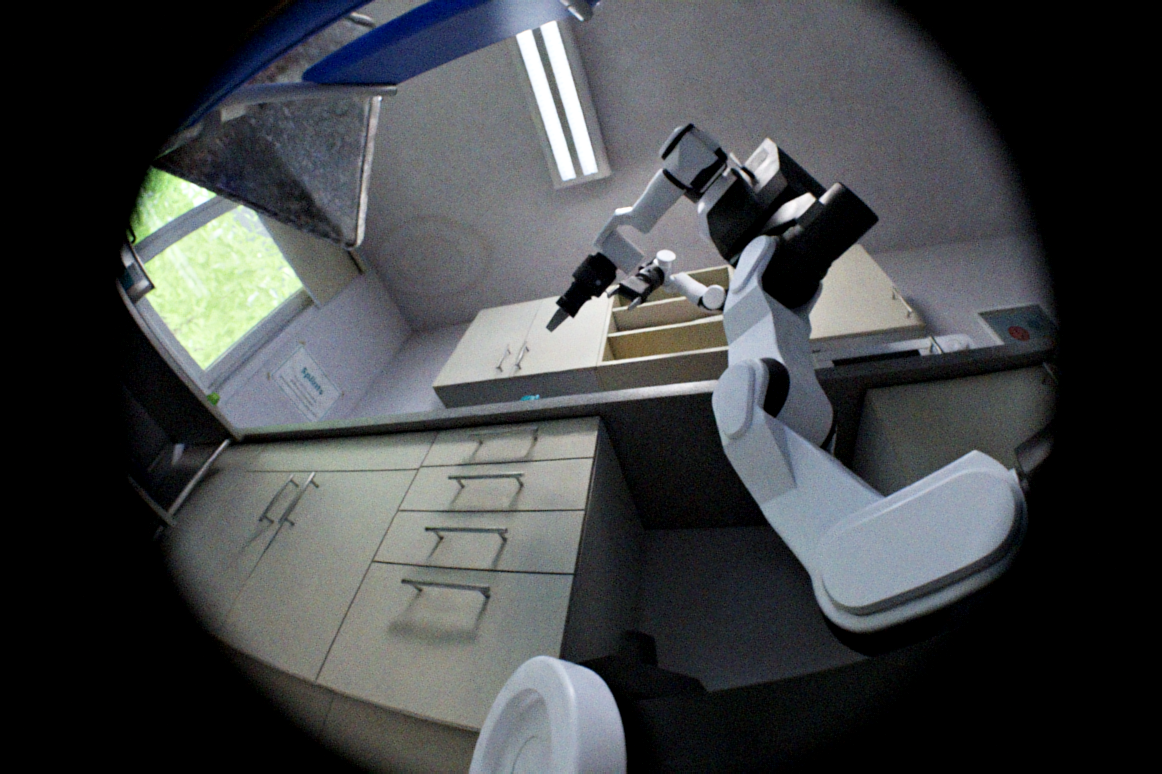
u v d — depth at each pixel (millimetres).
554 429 1069
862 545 345
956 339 1075
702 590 1190
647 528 1391
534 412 1099
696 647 1072
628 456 1158
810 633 1010
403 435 1230
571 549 793
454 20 437
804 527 464
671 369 1619
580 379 1725
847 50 1701
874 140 1926
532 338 1978
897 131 1875
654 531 1387
